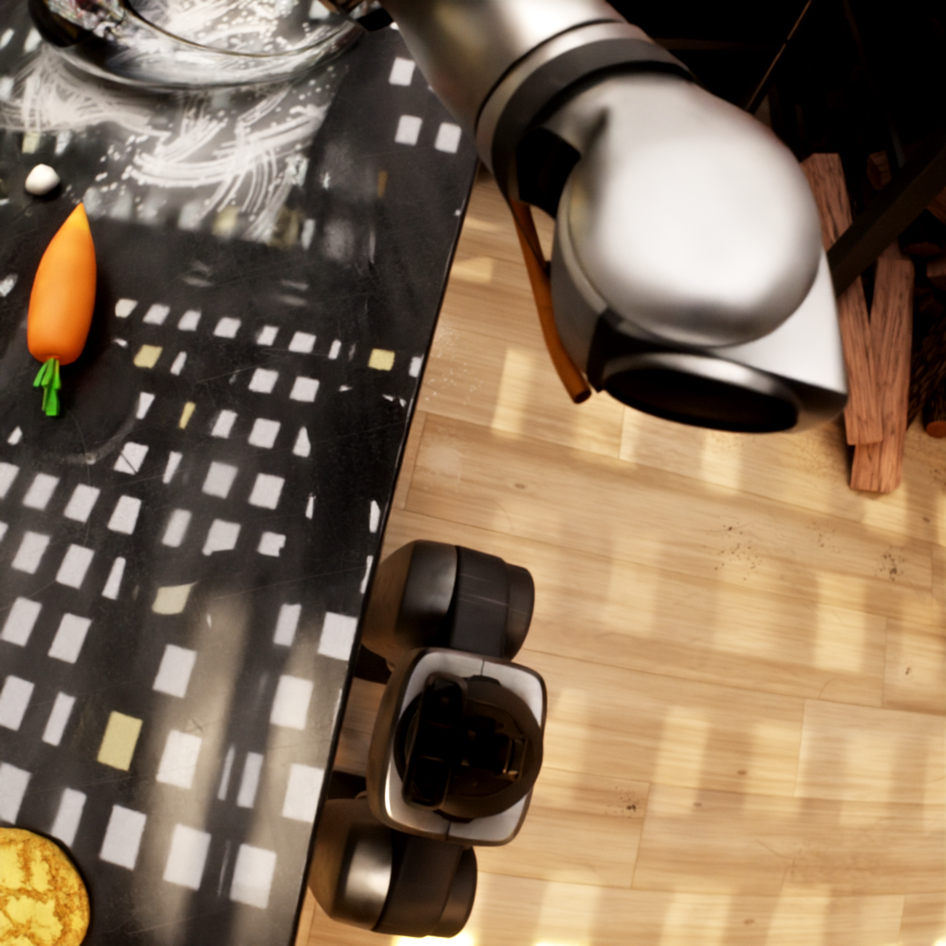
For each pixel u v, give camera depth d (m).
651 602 1.318
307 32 0.526
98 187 0.447
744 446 1.461
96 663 0.348
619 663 1.271
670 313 0.163
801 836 1.200
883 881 1.183
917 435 1.554
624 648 1.282
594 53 0.171
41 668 0.342
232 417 0.405
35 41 0.494
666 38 1.243
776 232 0.160
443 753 0.399
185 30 0.512
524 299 1.500
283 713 0.356
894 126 1.123
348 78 0.511
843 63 1.510
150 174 0.456
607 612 1.300
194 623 0.364
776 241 0.160
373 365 0.428
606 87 0.175
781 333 0.166
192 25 0.516
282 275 0.441
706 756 1.233
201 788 0.336
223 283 0.433
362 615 0.380
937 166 0.954
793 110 1.641
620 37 0.179
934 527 1.475
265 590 0.376
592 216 0.167
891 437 1.374
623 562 1.336
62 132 0.461
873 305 1.353
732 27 1.291
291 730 0.353
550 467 1.379
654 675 1.272
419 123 0.502
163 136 0.469
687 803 1.199
